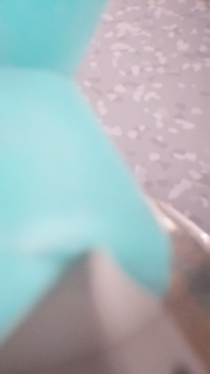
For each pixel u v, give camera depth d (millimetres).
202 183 108
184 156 115
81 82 140
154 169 113
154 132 121
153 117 125
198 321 82
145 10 162
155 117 125
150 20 157
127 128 124
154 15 159
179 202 106
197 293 85
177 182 109
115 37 154
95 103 133
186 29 151
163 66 140
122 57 146
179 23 154
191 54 142
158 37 150
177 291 87
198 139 118
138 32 154
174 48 145
